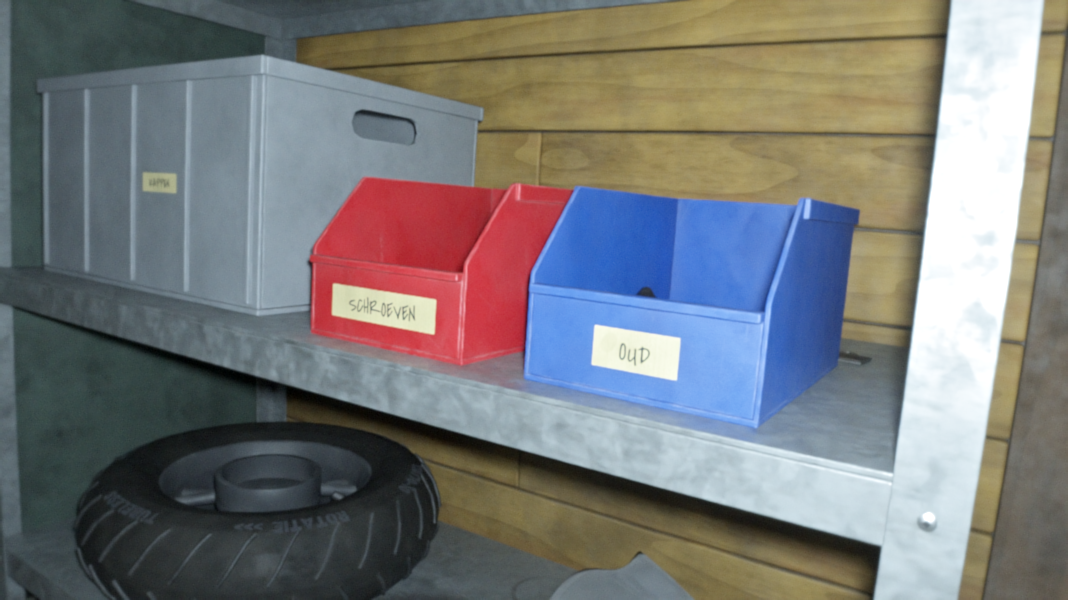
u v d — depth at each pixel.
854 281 0.753
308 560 0.734
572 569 0.933
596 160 0.902
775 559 0.818
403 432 1.108
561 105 0.923
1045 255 0.661
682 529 0.876
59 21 0.911
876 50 0.726
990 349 0.308
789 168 0.780
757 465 0.369
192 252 0.683
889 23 0.717
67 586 0.800
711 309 0.398
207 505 0.967
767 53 0.784
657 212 0.613
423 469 0.945
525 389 0.448
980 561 0.707
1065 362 0.658
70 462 0.994
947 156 0.311
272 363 0.565
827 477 0.351
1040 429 0.672
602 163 0.898
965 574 0.715
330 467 1.008
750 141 0.800
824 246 0.485
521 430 0.444
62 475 0.986
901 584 0.333
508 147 0.970
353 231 0.601
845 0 0.737
